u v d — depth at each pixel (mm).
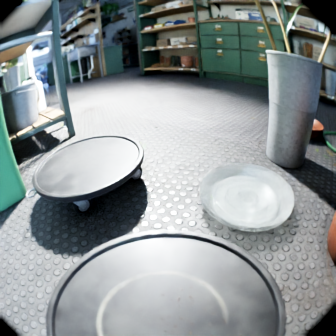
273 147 641
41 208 547
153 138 902
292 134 555
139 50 3152
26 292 297
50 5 647
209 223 467
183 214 502
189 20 2275
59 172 537
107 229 474
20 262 367
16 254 387
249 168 647
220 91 1732
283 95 512
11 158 518
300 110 495
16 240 428
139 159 546
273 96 558
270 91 572
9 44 681
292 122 534
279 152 622
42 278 340
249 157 707
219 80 2371
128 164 541
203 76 2595
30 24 818
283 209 468
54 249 416
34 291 305
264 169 634
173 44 2899
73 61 4217
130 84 2459
